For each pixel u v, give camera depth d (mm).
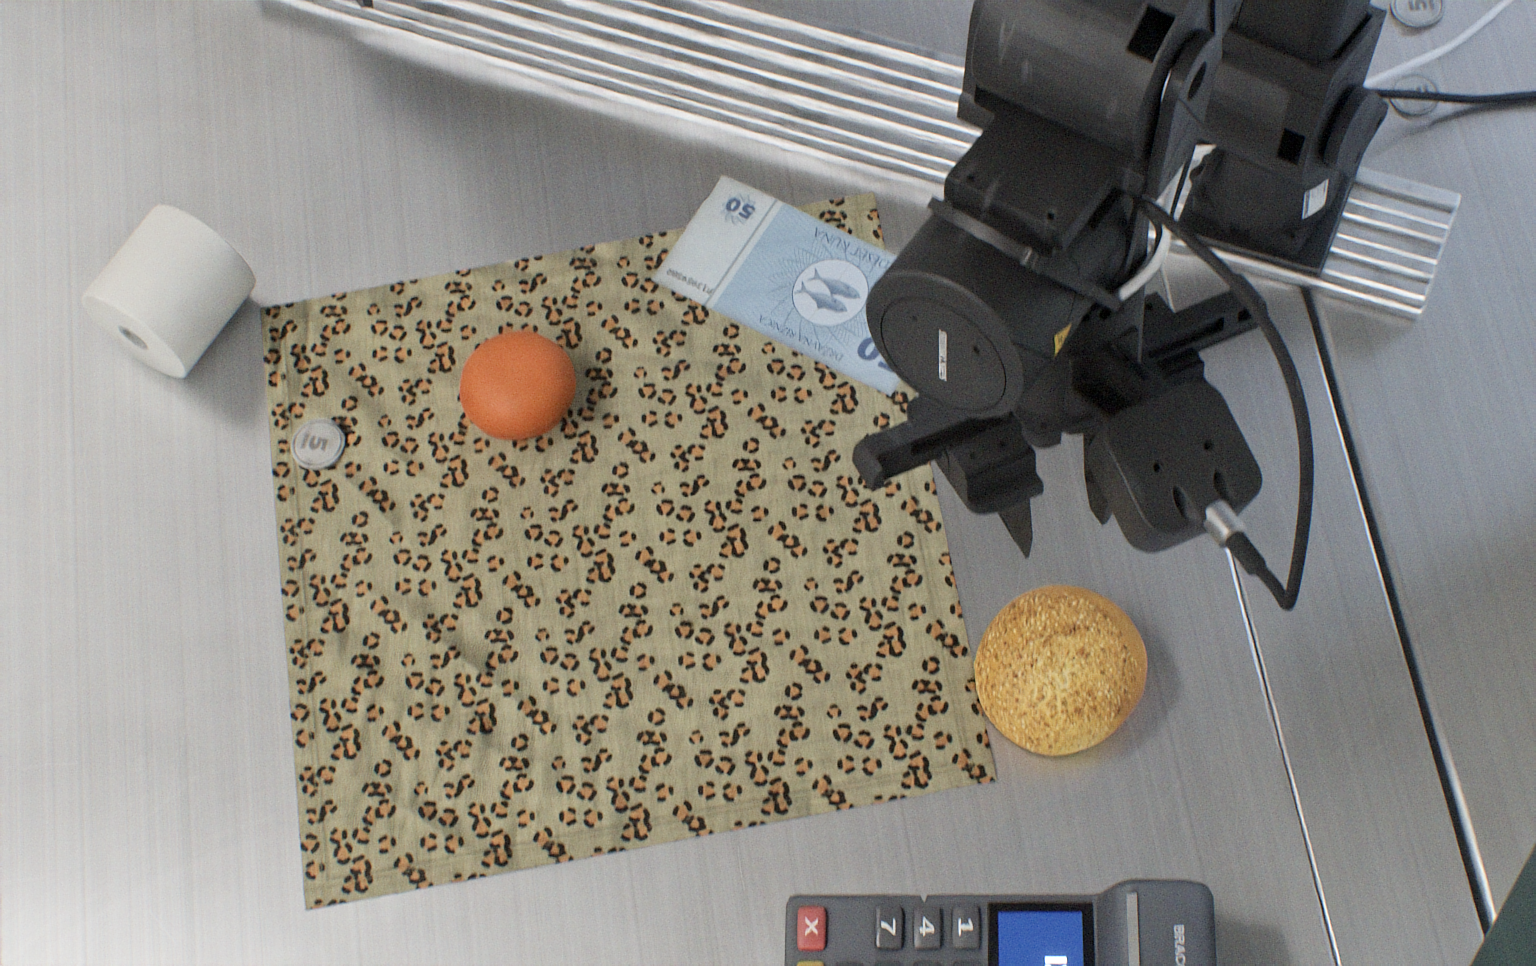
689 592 1142
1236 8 841
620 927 1077
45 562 1182
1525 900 718
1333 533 1126
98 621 1165
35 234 1265
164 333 1174
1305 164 1055
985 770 1092
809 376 1186
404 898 1092
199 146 1279
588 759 1111
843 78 1239
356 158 1266
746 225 1225
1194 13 797
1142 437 871
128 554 1179
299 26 1307
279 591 1163
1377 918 1048
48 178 1279
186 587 1169
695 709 1117
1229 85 1055
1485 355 1158
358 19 1305
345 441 1192
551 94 1272
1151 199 843
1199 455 872
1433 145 1210
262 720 1135
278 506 1182
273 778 1122
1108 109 799
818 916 1037
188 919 1097
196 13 1317
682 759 1107
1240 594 1118
